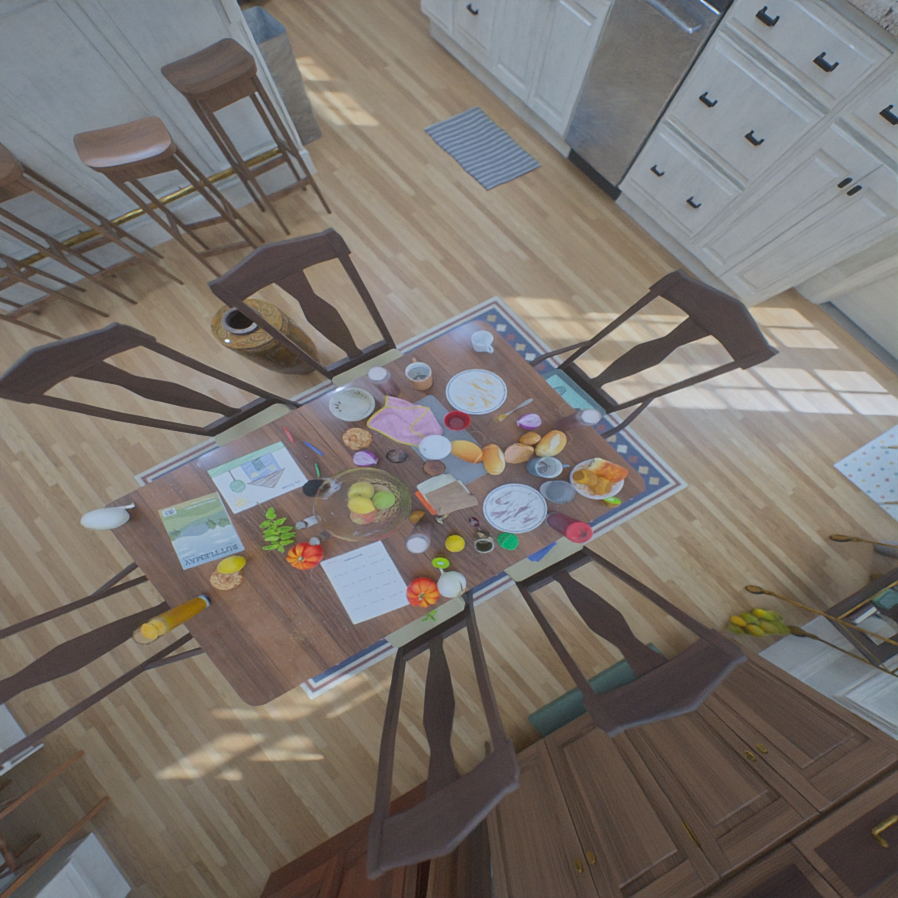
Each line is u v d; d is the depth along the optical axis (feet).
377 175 5.763
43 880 3.933
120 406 5.198
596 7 3.936
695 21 3.399
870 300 5.044
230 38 3.616
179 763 4.537
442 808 1.739
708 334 2.215
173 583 2.467
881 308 5.013
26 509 4.981
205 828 4.435
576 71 4.588
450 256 5.564
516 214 5.674
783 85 3.284
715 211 4.492
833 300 5.392
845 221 3.617
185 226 4.838
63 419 5.166
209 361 5.302
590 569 4.900
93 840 4.382
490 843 3.333
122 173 3.575
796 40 3.035
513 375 2.693
